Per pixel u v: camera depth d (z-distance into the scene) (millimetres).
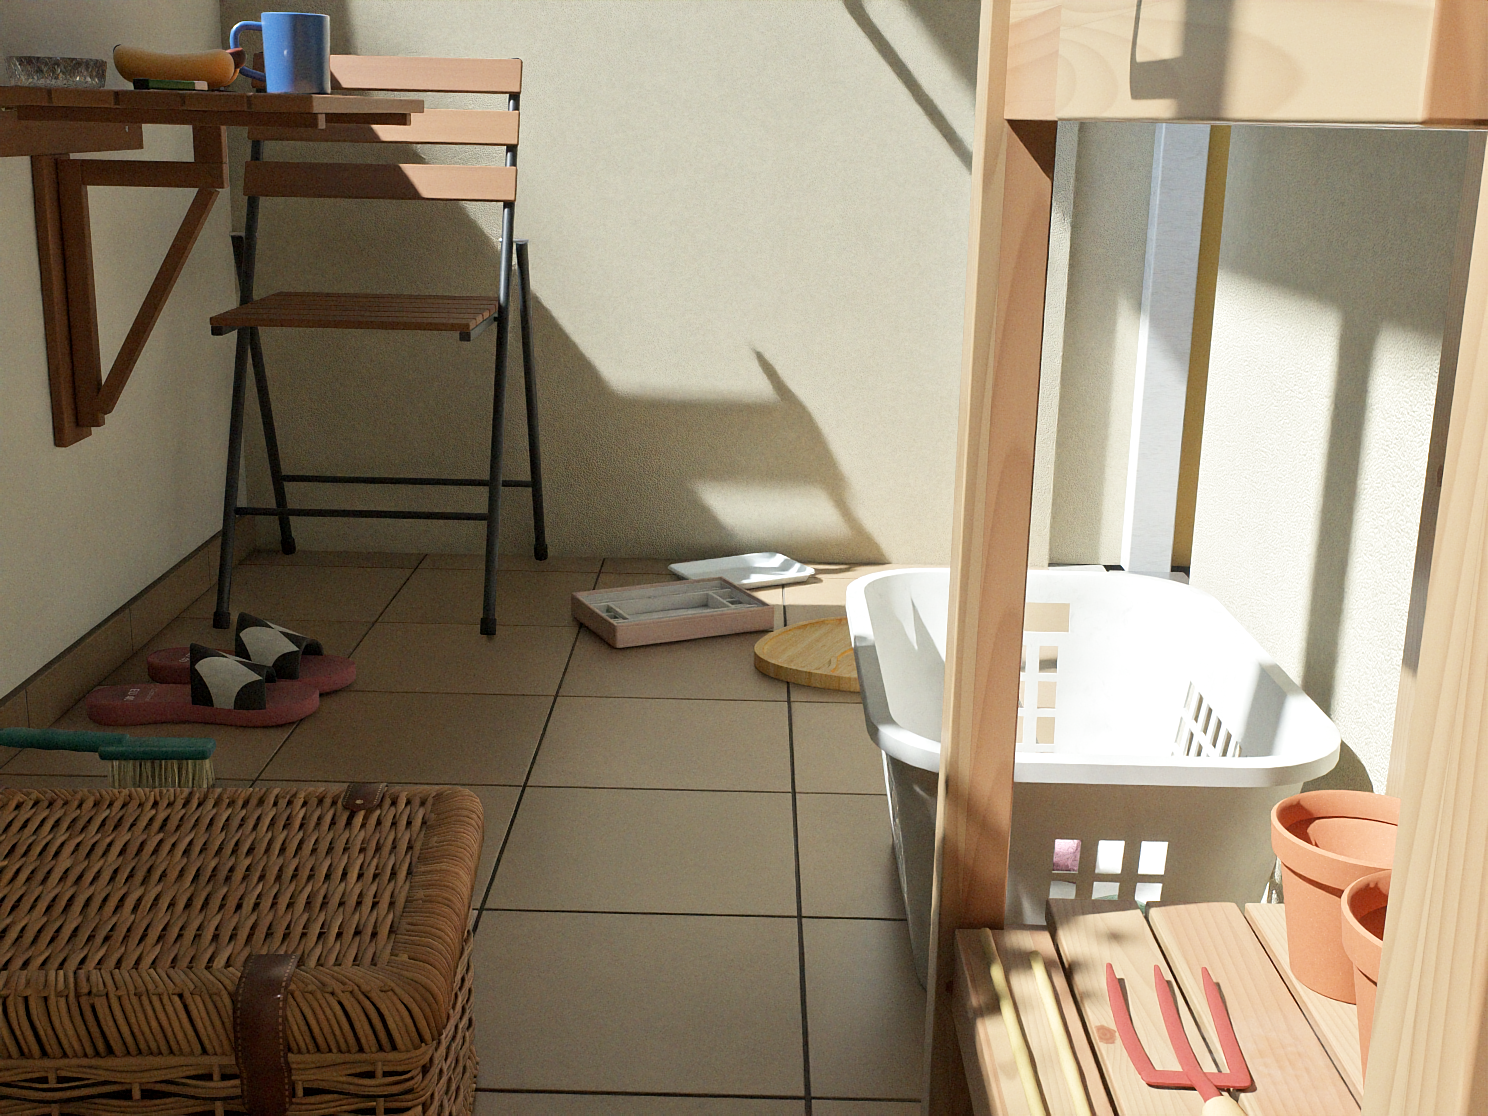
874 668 1479
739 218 2697
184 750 1801
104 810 1226
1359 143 1413
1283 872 1069
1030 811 1309
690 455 2795
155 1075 989
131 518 2296
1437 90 313
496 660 2295
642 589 2540
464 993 1226
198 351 2556
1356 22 349
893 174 2677
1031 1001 1045
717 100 2651
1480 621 309
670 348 2751
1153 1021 1025
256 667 2058
